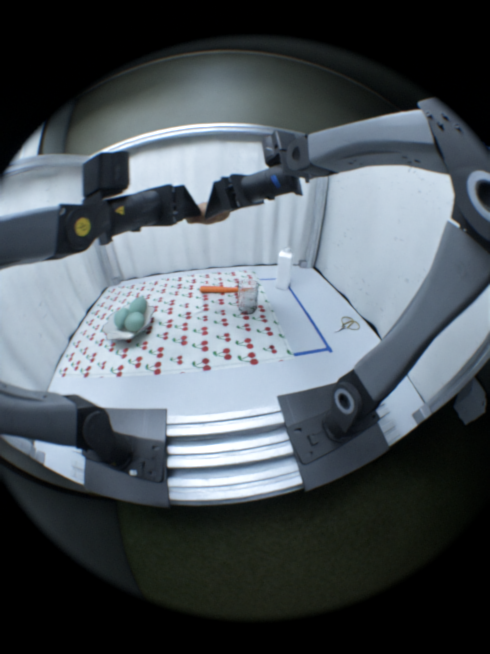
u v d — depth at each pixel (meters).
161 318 0.568
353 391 0.191
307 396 0.335
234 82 0.238
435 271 0.085
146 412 0.285
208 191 0.636
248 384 0.405
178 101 0.275
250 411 0.316
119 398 0.339
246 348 0.488
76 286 0.512
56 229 0.079
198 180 0.587
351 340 0.527
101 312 0.585
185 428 0.280
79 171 0.299
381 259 0.486
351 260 0.661
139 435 0.248
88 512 0.253
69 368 0.366
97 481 0.154
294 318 0.596
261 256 0.919
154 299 0.656
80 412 0.132
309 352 0.485
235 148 0.516
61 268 0.390
